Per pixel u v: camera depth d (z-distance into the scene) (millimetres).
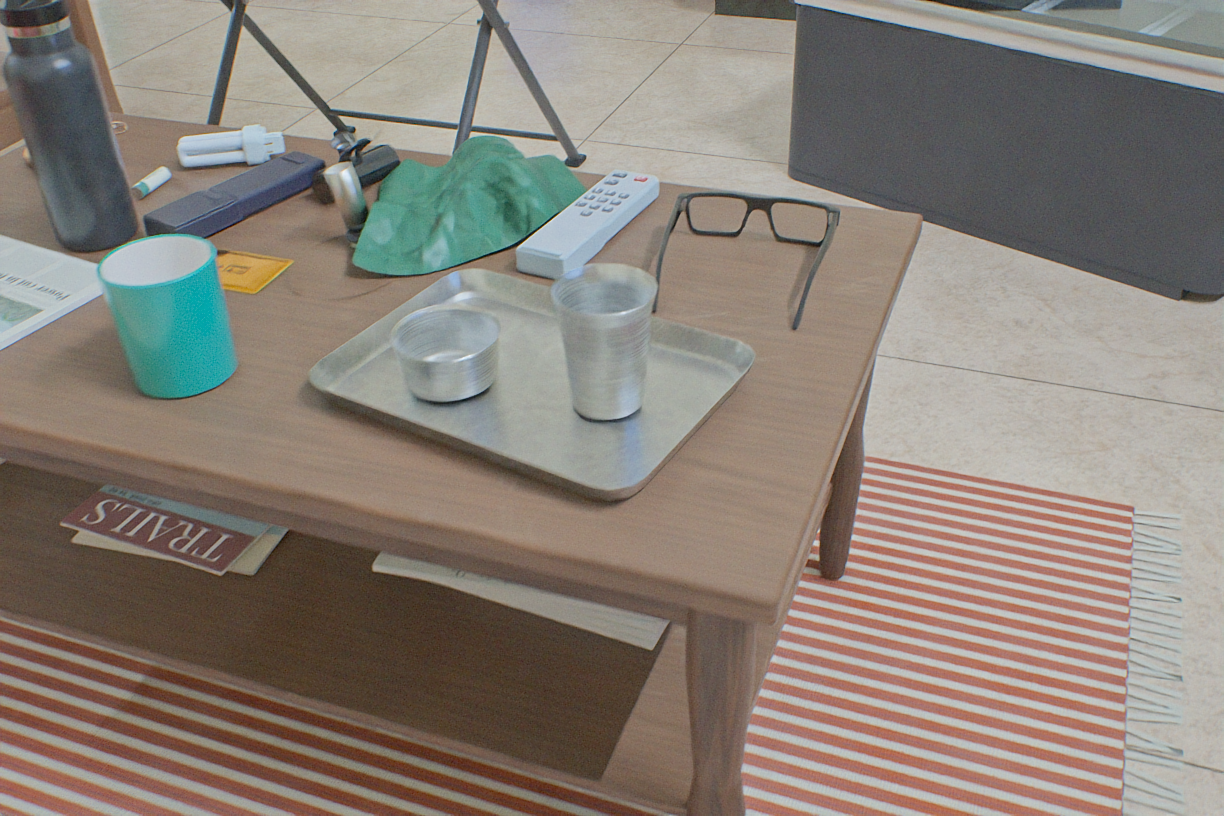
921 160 1984
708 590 710
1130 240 1799
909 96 1948
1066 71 1753
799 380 886
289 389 896
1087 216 1829
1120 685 1177
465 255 1049
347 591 1121
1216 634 1236
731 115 2455
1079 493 1429
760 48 2793
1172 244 1758
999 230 1942
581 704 1000
